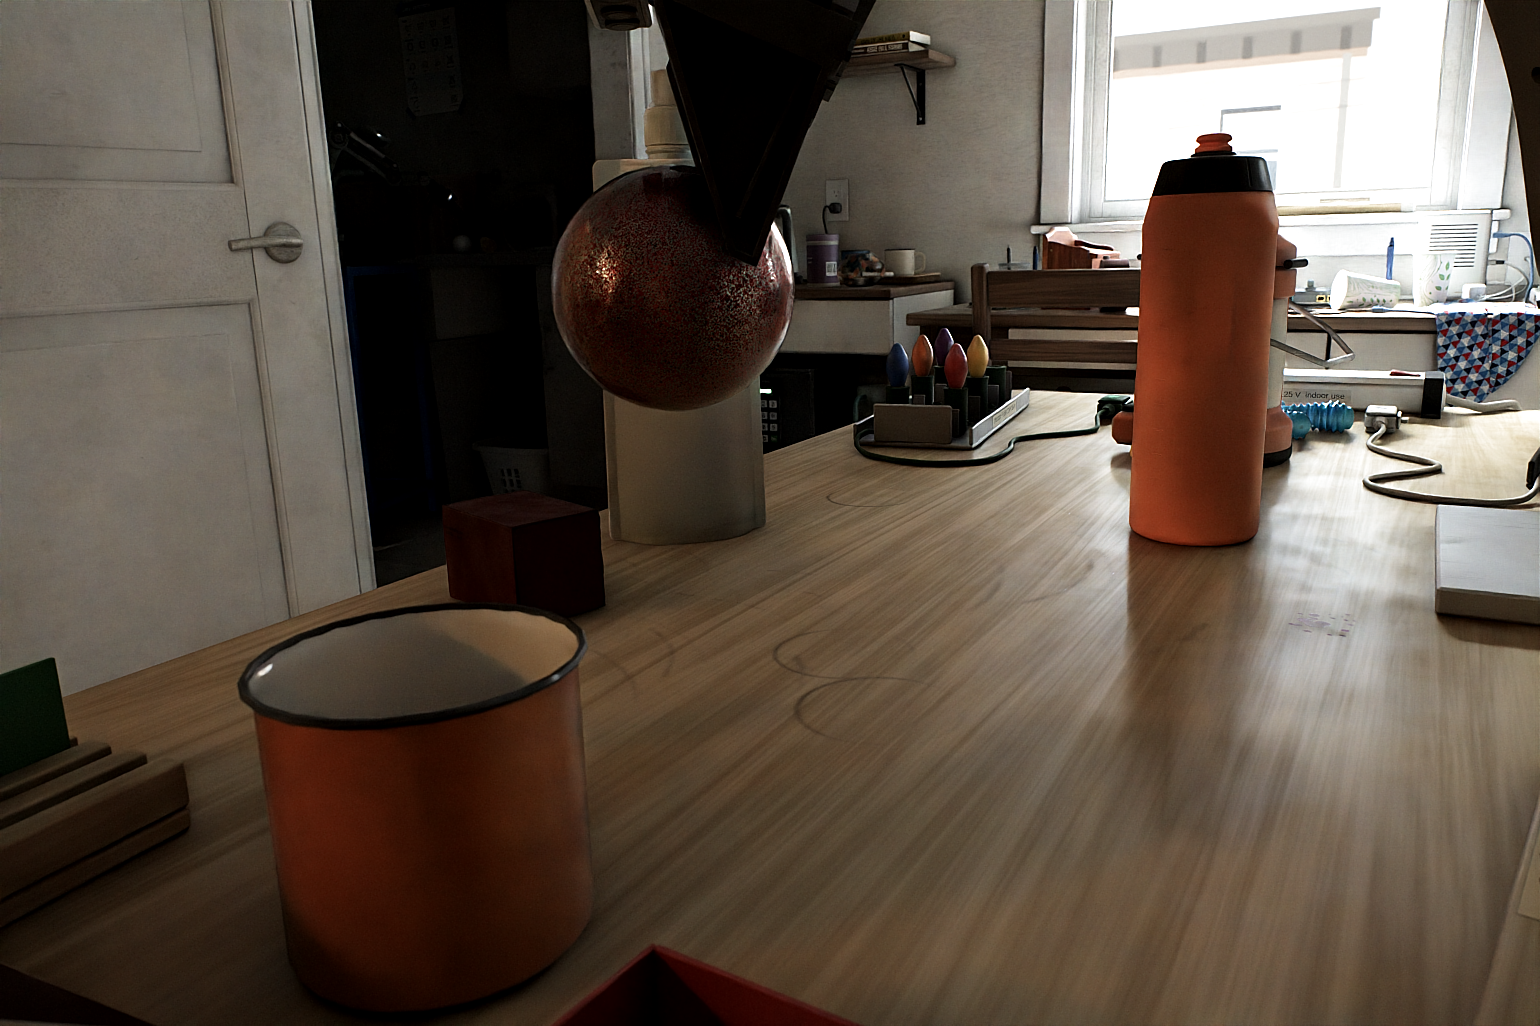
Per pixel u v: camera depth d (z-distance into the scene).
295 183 1.835
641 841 0.351
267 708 0.258
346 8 4.596
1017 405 1.150
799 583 0.610
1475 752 0.393
